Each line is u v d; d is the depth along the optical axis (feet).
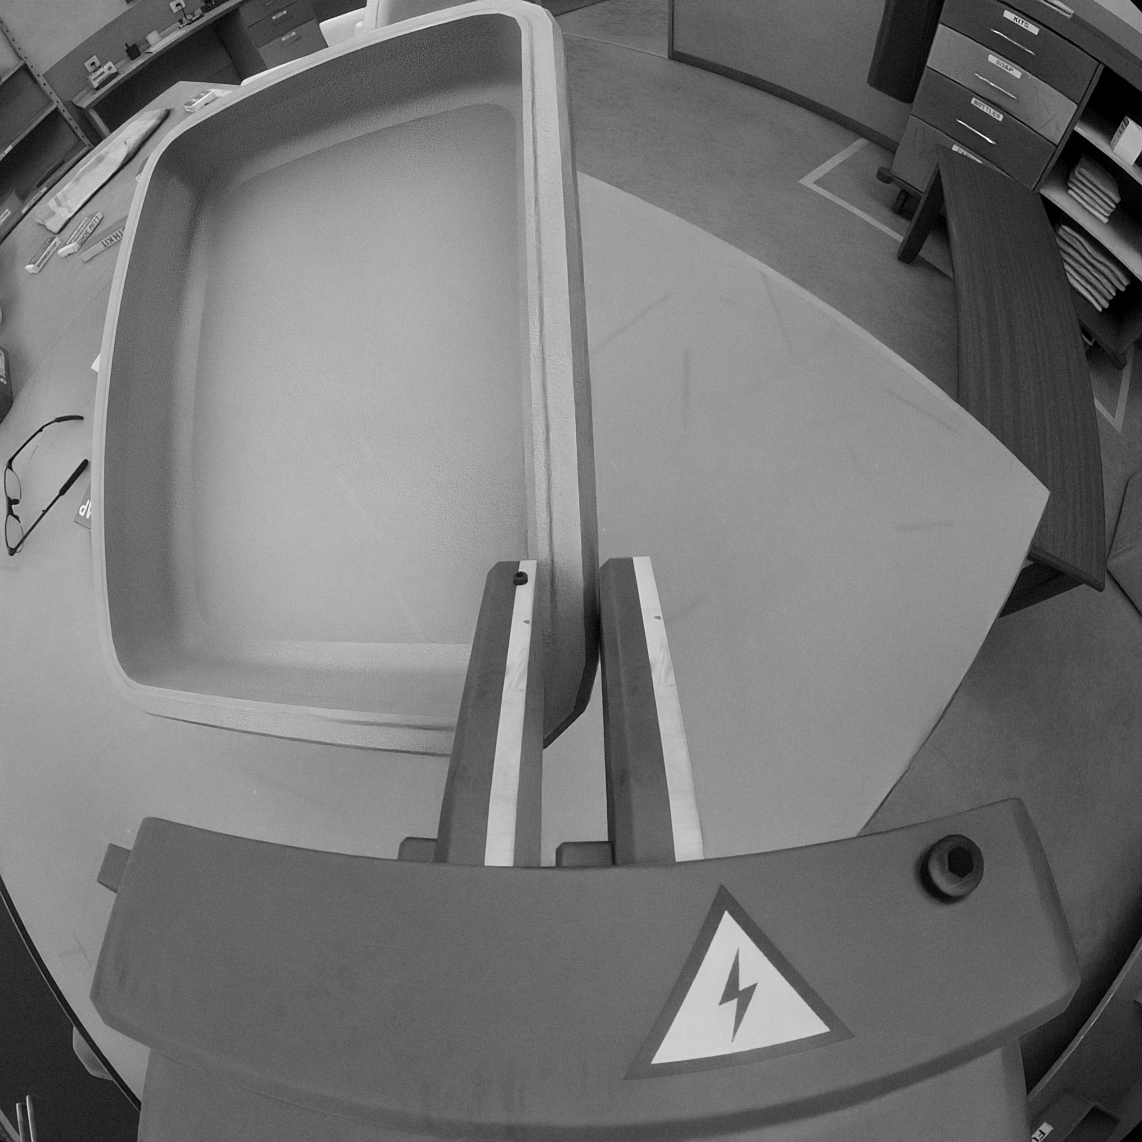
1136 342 4.020
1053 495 2.214
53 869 0.904
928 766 3.242
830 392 1.065
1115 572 3.295
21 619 1.129
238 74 7.243
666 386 1.101
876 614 0.927
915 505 0.977
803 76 5.073
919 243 4.164
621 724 0.222
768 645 0.934
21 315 1.674
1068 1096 1.421
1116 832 2.736
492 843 0.178
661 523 1.017
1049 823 2.922
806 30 4.361
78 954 0.829
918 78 3.218
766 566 0.975
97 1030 0.754
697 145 5.289
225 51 6.486
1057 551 2.130
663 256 1.213
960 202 2.905
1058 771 3.033
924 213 3.814
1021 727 3.199
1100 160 2.744
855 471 1.010
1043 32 1.659
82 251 1.612
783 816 0.846
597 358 1.136
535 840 0.247
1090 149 2.753
